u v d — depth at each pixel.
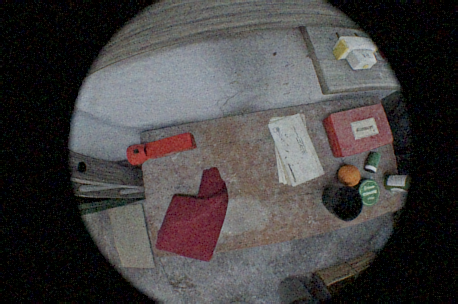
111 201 0.748
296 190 0.437
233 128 0.464
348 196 0.390
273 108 0.468
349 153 0.397
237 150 0.455
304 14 0.140
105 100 0.259
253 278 1.165
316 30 0.158
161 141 0.422
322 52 0.154
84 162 0.282
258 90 0.340
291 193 0.436
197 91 0.304
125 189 0.769
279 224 0.426
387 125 0.404
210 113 0.428
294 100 0.428
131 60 0.186
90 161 0.300
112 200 0.756
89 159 0.298
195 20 0.133
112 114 0.319
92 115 0.297
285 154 0.446
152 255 1.194
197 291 1.157
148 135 0.468
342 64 0.152
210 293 1.153
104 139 0.465
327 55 0.153
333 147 0.431
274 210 0.431
